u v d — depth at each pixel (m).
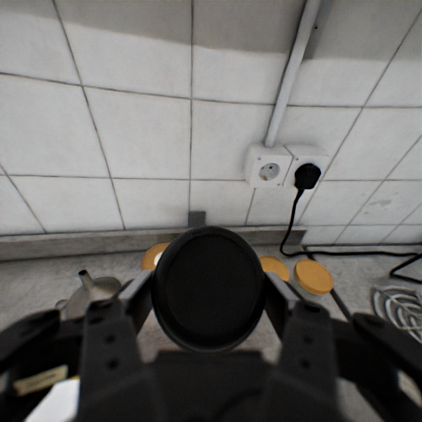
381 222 0.596
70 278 0.444
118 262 0.479
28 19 0.258
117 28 0.267
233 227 0.519
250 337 0.389
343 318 0.438
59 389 0.317
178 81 0.307
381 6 0.293
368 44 0.316
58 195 0.404
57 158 0.359
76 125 0.329
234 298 0.107
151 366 0.056
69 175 0.381
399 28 0.311
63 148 0.349
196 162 0.394
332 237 0.617
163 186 0.420
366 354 0.075
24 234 0.455
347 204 0.531
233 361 0.058
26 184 0.383
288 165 0.369
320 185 0.477
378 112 0.384
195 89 0.316
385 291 0.499
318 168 0.366
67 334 0.075
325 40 0.304
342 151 0.425
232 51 0.294
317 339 0.059
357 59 0.325
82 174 0.382
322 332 0.062
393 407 0.071
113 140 0.349
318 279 0.412
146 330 0.382
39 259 0.473
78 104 0.312
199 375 0.053
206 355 0.061
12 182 0.378
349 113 0.376
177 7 0.262
